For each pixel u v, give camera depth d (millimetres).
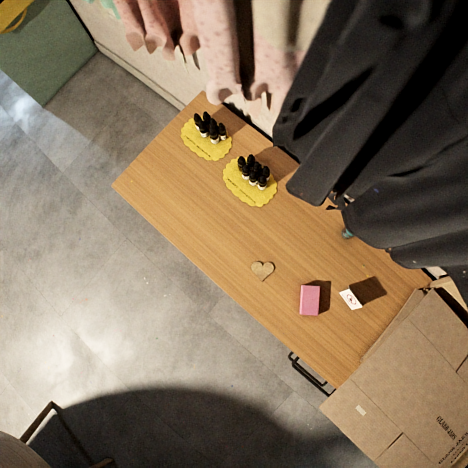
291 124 648
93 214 1489
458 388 782
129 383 1370
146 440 1328
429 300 841
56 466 1328
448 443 759
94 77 1600
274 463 1278
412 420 770
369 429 774
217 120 1077
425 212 474
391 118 426
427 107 355
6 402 1390
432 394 782
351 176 683
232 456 1295
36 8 1123
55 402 1377
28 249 1490
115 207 1486
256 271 995
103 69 1603
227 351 1363
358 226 735
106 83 1588
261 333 1364
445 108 323
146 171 1069
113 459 1320
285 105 553
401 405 782
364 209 699
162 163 1069
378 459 752
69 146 1550
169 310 1404
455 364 795
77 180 1520
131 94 1565
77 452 1335
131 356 1386
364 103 329
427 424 766
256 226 1018
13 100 1629
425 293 866
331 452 1267
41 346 1419
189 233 1030
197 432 1320
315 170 588
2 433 945
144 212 1050
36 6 1114
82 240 1475
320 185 652
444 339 813
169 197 1051
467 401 775
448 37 246
